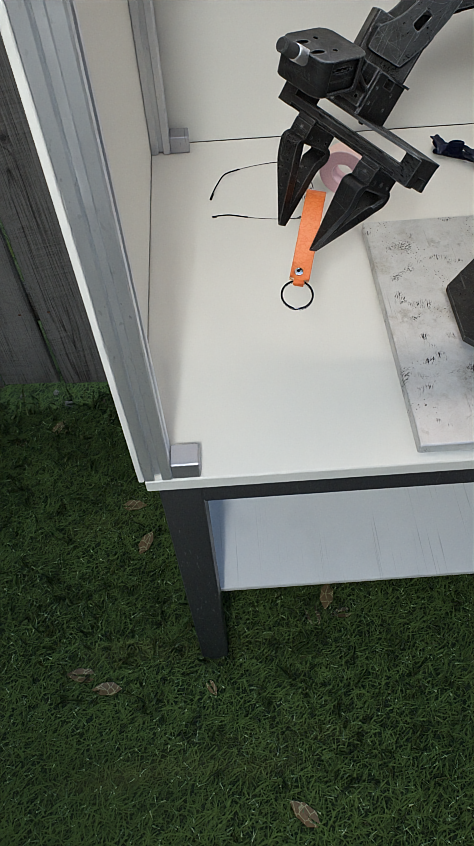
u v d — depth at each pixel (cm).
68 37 34.2
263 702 122.9
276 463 71.8
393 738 119.8
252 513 120.4
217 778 117.1
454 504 120.0
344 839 111.3
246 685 125.8
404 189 97.5
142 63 92.8
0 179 116.6
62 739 121.6
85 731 122.2
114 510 147.8
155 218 95.8
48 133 38.4
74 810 115.1
